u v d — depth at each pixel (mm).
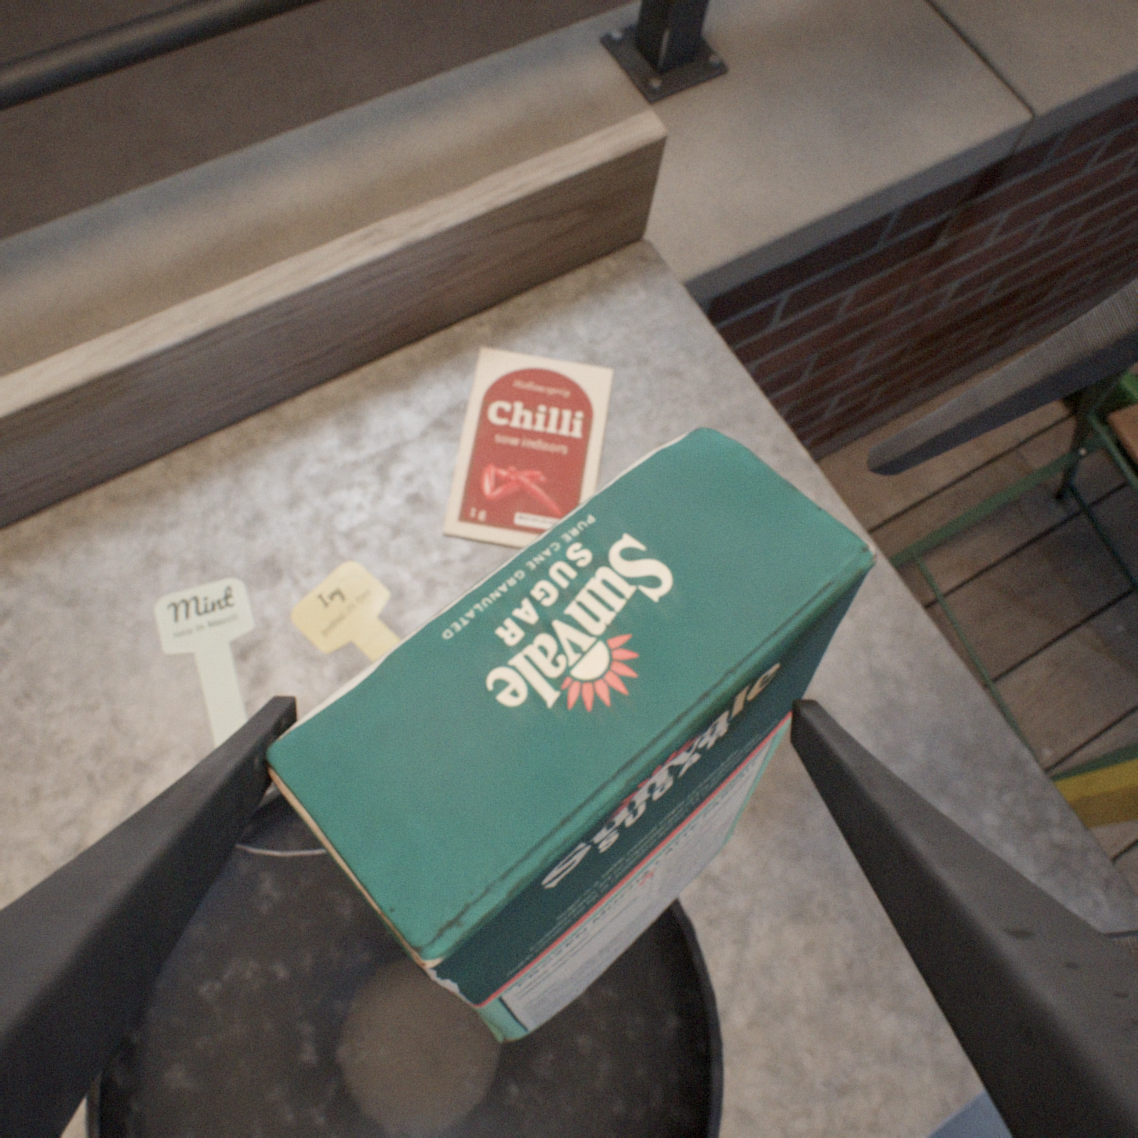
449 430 572
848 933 488
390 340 576
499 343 596
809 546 150
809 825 506
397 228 511
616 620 144
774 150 800
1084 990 77
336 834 130
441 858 128
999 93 843
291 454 558
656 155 562
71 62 550
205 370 508
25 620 512
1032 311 1530
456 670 141
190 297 706
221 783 118
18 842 473
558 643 142
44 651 507
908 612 553
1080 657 1504
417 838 129
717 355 605
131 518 537
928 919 99
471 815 130
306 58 1817
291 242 730
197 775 119
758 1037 468
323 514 547
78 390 470
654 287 620
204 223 730
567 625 144
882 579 559
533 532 549
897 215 926
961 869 97
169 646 513
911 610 554
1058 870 508
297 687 511
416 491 556
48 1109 77
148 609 520
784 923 488
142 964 95
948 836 105
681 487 156
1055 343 142
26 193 1661
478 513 550
